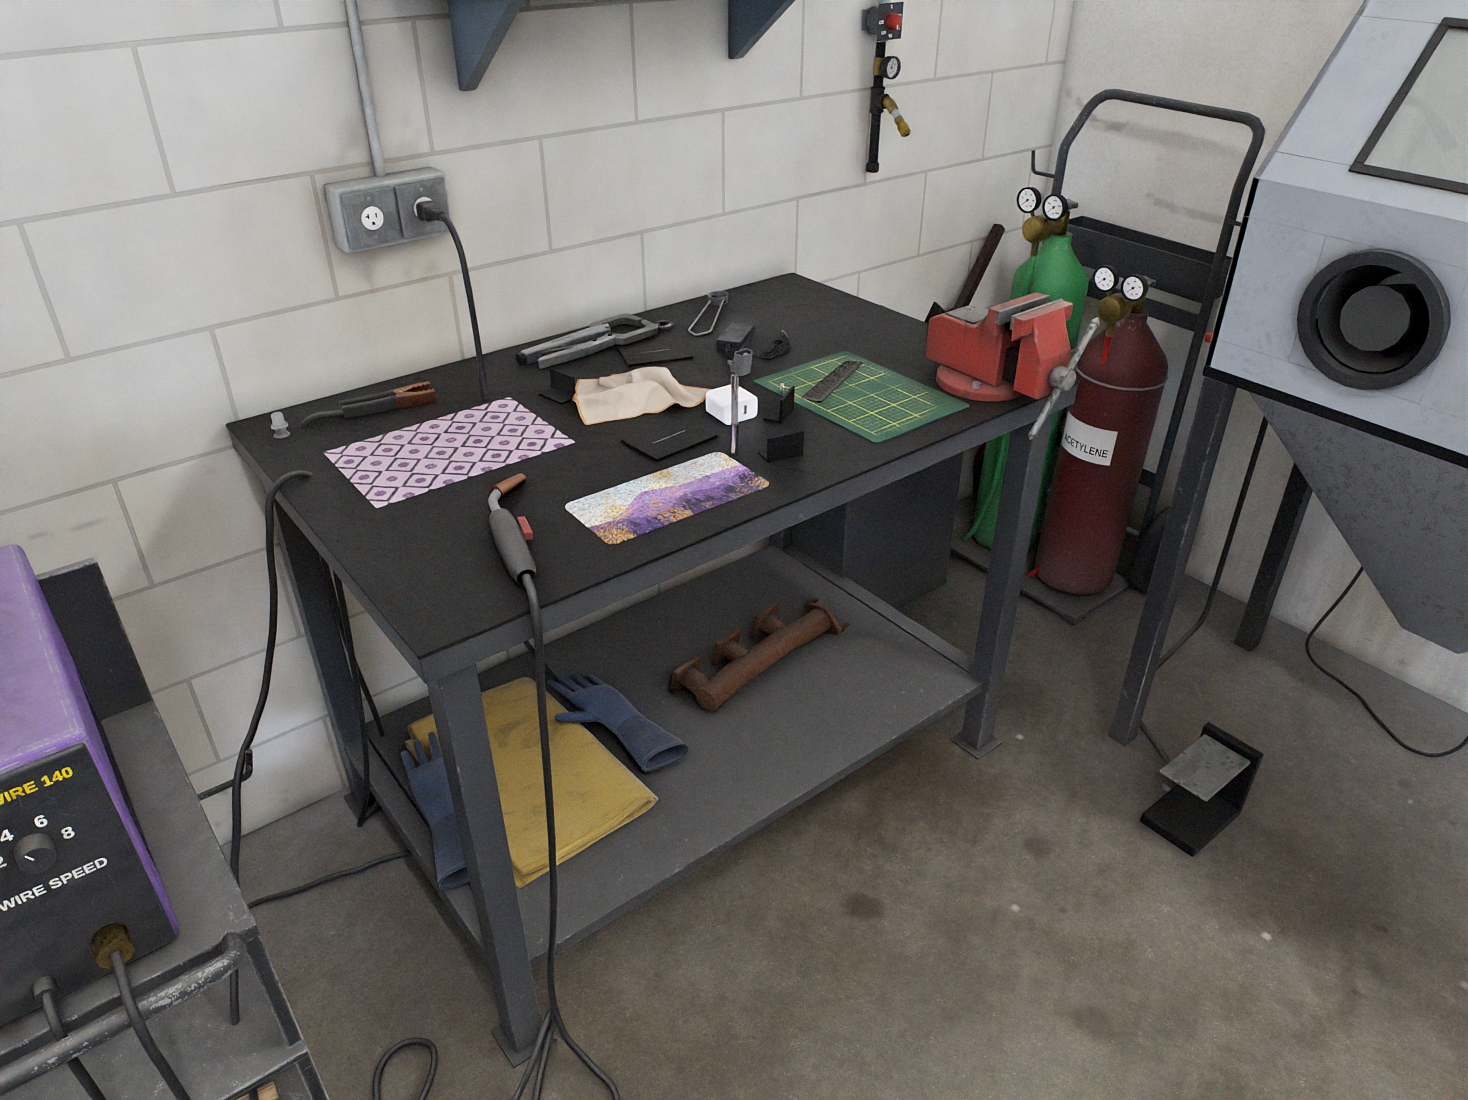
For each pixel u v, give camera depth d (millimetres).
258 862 1975
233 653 1846
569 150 1830
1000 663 2101
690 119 1957
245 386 1656
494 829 1380
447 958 1797
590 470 1508
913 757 2208
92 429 1540
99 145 1389
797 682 2129
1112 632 2571
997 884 1925
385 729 2015
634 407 1669
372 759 1946
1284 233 1595
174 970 1087
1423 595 1794
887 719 2033
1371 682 2401
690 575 2515
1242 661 2471
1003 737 2258
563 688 2064
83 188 1399
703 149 2005
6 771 914
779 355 1870
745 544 1411
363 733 1813
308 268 1637
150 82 1394
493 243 1817
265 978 1195
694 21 1871
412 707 2069
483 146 1729
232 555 1766
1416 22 1524
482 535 1359
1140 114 2446
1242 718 2301
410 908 1886
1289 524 2307
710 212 2081
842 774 1926
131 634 1713
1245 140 2274
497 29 1505
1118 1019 1690
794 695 2095
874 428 1613
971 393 1701
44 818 948
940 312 1979
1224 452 2575
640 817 1822
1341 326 1574
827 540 2445
